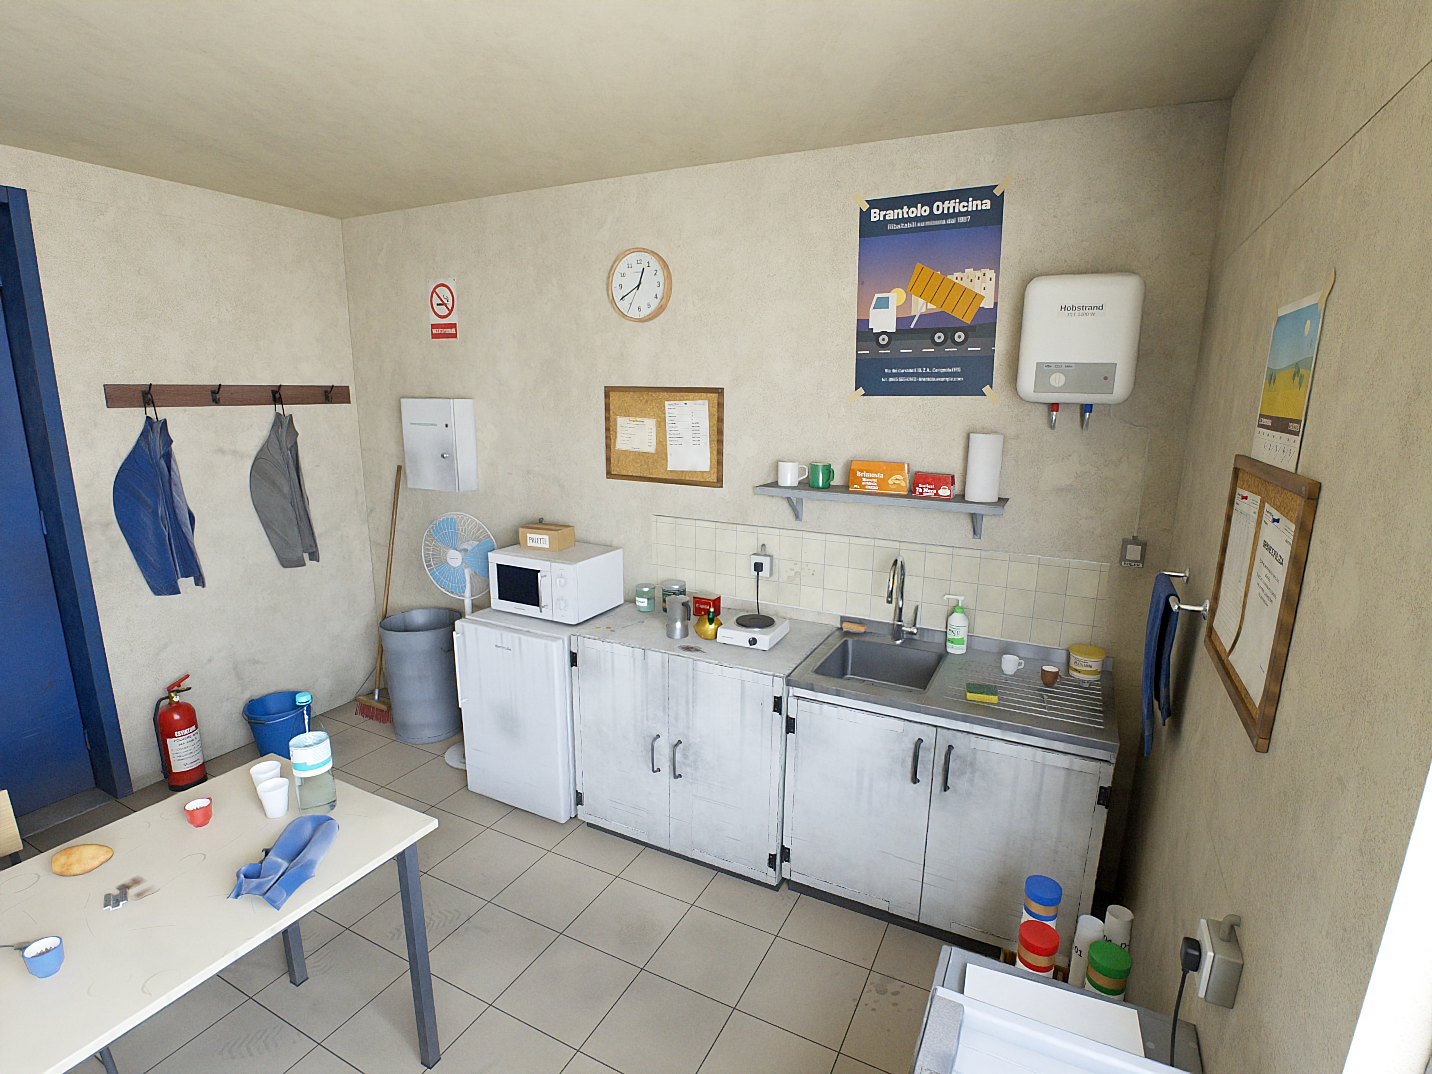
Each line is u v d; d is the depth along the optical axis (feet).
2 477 8.971
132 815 5.683
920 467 8.606
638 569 10.769
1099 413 7.638
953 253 7.976
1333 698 2.747
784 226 8.781
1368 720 2.417
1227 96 6.572
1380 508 2.527
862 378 8.707
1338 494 2.952
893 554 8.932
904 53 5.963
